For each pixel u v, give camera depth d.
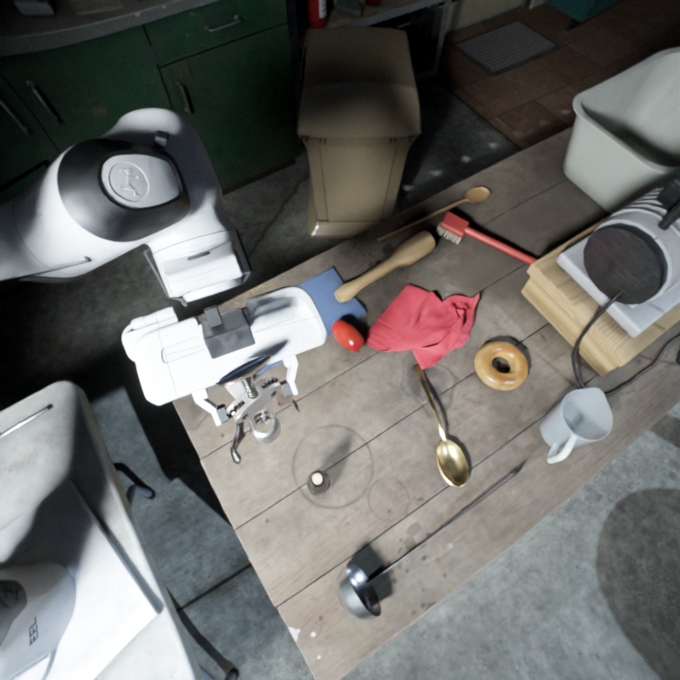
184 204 0.396
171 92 1.521
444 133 2.321
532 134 2.325
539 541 1.413
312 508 0.761
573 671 1.257
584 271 0.797
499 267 0.995
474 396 0.854
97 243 0.355
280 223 2.038
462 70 2.591
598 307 0.808
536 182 1.119
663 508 1.455
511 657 1.265
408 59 1.438
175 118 0.416
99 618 0.666
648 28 2.771
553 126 2.360
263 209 2.077
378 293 0.964
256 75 1.653
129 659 0.658
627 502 1.464
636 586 1.351
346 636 0.671
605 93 1.025
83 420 0.833
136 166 0.358
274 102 1.792
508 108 2.425
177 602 1.334
